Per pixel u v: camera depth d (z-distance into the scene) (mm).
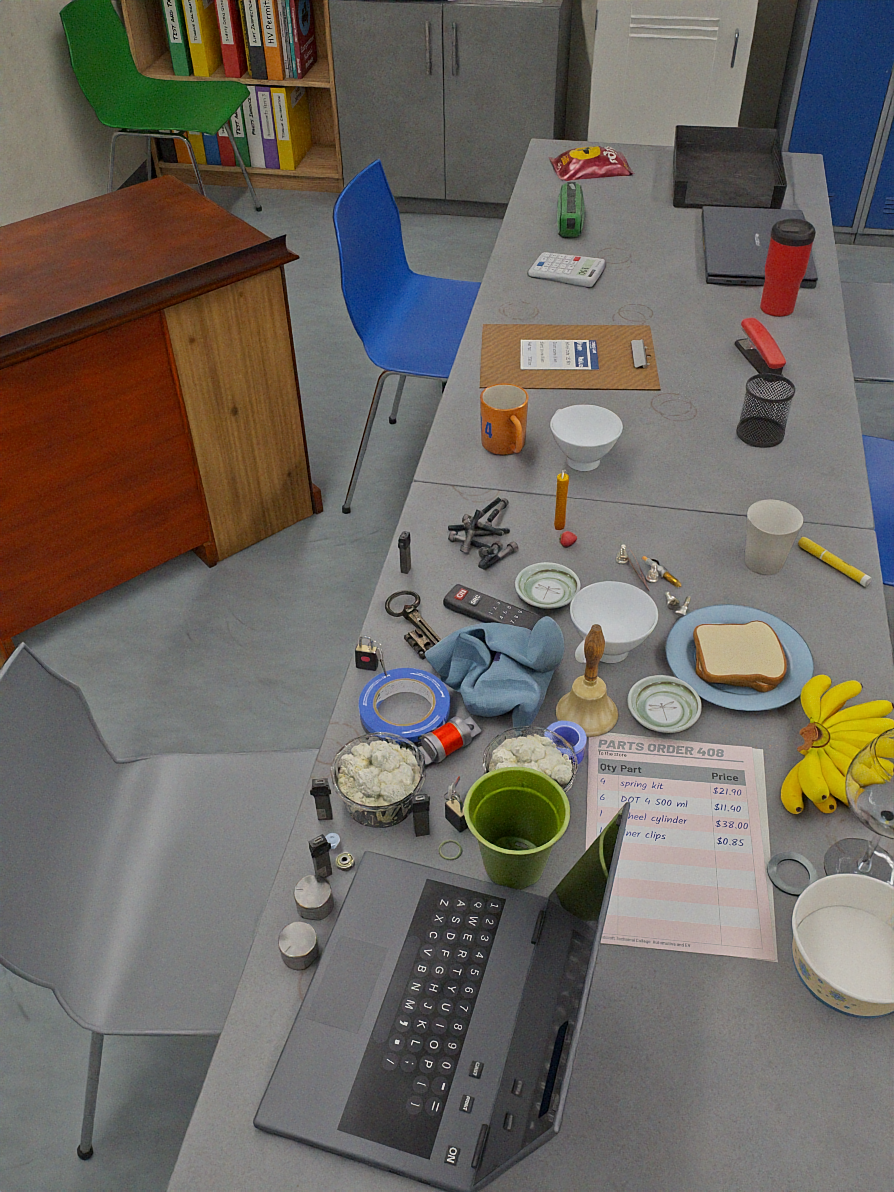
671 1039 1124
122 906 1559
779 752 1388
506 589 1618
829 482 1786
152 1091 1814
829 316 2170
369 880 1247
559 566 1619
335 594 2676
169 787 1696
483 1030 1118
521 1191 1022
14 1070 1844
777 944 1198
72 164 3860
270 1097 1073
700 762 1378
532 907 1218
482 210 4161
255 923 1537
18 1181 1717
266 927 1226
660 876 1261
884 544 2085
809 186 2612
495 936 1193
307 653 2533
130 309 2183
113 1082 1826
